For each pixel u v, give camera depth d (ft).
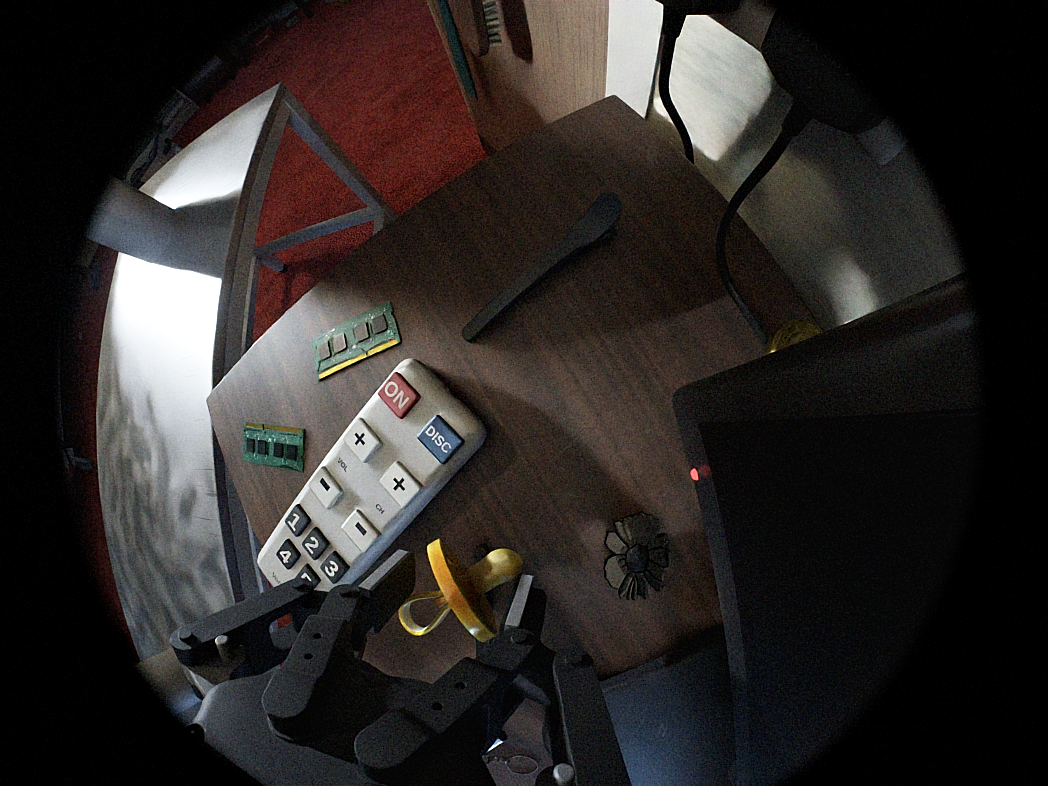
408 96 2.879
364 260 0.726
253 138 1.045
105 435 1.109
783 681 0.199
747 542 0.259
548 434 0.641
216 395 0.776
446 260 0.695
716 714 0.494
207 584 0.917
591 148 0.669
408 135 2.818
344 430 0.703
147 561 0.995
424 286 0.698
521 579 0.451
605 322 0.640
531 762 0.589
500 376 0.662
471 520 0.651
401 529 0.623
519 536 0.636
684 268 0.625
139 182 2.511
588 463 0.628
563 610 0.613
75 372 3.964
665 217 0.636
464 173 0.707
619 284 0.641
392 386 0.606
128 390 1.071
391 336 0.695
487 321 0.637
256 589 1.014
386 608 0.417
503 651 0.307
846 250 0.462
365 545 0.595
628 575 0.569
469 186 0.702
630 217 0.647
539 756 0.589
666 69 0.414
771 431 0.190
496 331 0.669
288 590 0.342
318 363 0.719
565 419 0.639
